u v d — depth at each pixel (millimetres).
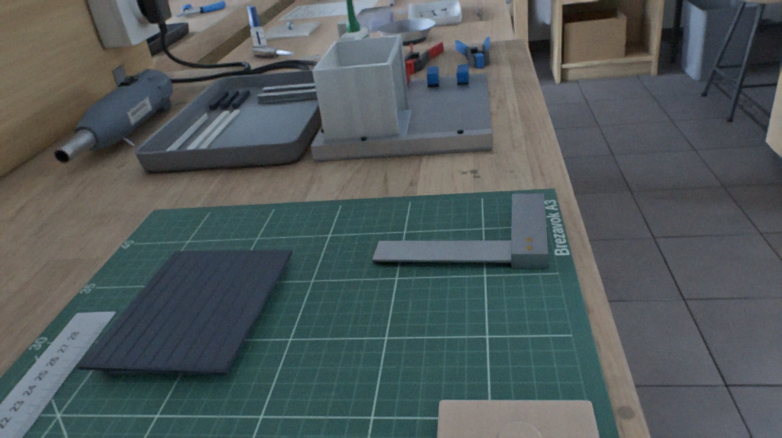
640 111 2663
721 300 1535
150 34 754
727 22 2728
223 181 492
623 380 259
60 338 328
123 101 593
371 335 300
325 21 1263
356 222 400
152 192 491
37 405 284
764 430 1192
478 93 593
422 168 467
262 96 646
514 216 363
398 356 284
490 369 270
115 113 576
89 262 404
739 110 2541
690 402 1272
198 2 1386
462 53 731
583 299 304
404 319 307
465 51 718
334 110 489
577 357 270
